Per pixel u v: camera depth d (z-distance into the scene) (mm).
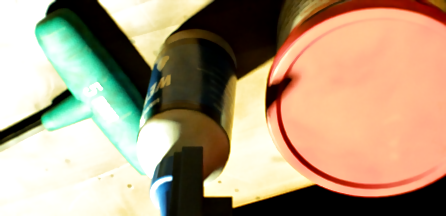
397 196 1630
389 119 406
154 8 466
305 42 385
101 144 517
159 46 478
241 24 468
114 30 475
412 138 411
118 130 487
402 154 417
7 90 500
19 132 503
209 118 411
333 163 422
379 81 396
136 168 505
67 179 533
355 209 1653
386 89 398
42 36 459
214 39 464
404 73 392
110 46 480
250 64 481
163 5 465
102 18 471
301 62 393
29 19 474
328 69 394
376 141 414
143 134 412
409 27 380
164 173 389
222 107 425
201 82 428
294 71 395
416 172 422
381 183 427
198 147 221
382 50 387
